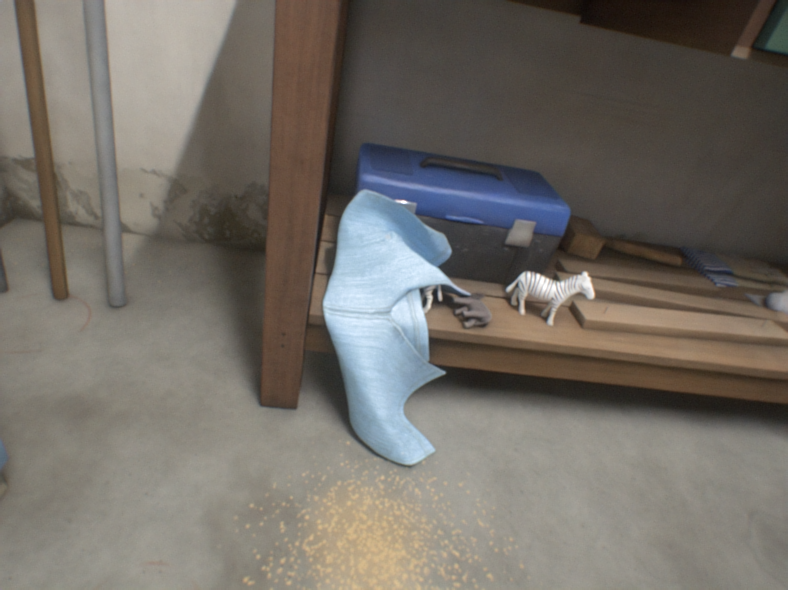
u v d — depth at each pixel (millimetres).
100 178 870
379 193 792
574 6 911
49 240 917
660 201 1224
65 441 716
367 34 984
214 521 656
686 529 781
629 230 1271
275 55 514
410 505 729
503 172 928
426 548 677
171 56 997
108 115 830
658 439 946
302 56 516
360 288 747
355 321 727
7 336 868
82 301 983
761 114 1103
